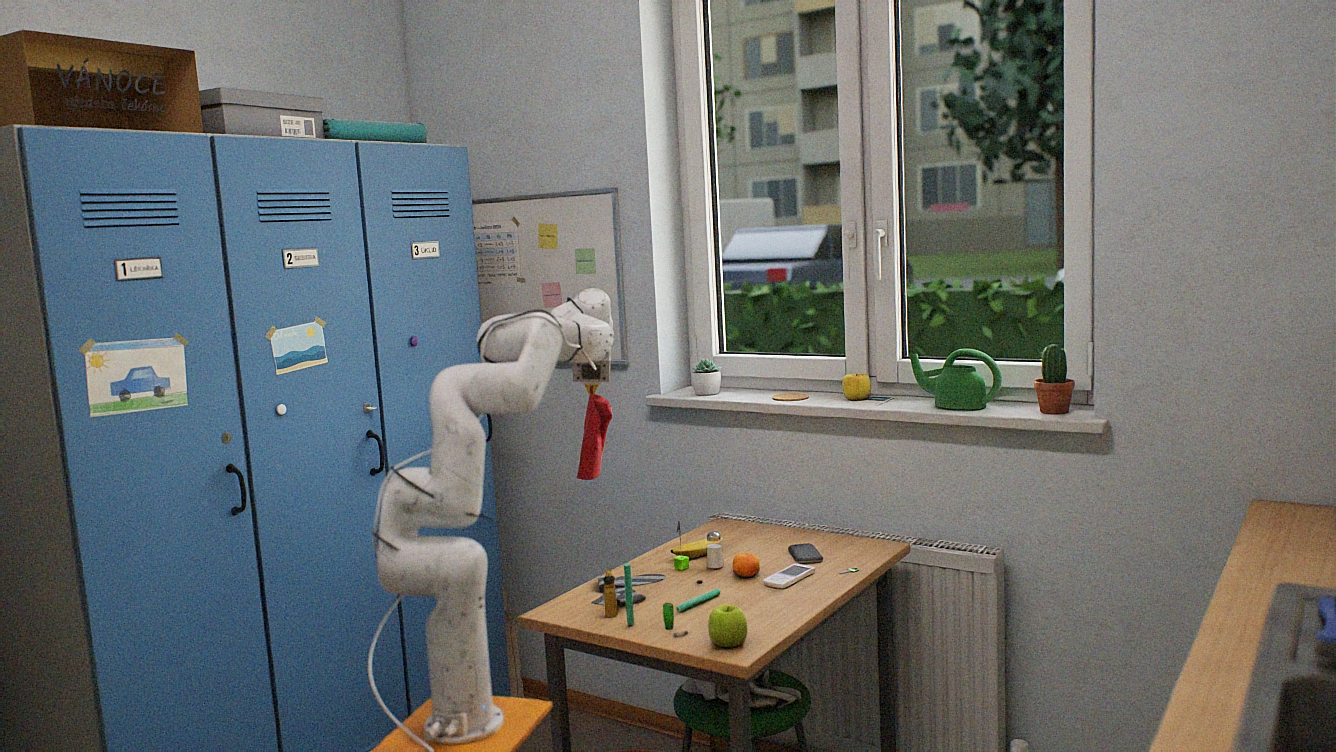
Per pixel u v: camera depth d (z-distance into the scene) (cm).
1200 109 216.3
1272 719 127.2
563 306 204.9
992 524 254.2
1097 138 228.2
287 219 246.3
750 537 263.0
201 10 283.4
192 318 227.7
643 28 291.4
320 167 253.9
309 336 252.8
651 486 311.5
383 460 267.4
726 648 195.1
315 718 258.1
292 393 249.4
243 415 239.5
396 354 275.6
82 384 208.7
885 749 256.6
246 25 294.7
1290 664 141.7
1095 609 243.2
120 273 214.1
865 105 273.5
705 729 229.6
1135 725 241.9
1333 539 192.2
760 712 230.9
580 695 338.9
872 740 270.9
